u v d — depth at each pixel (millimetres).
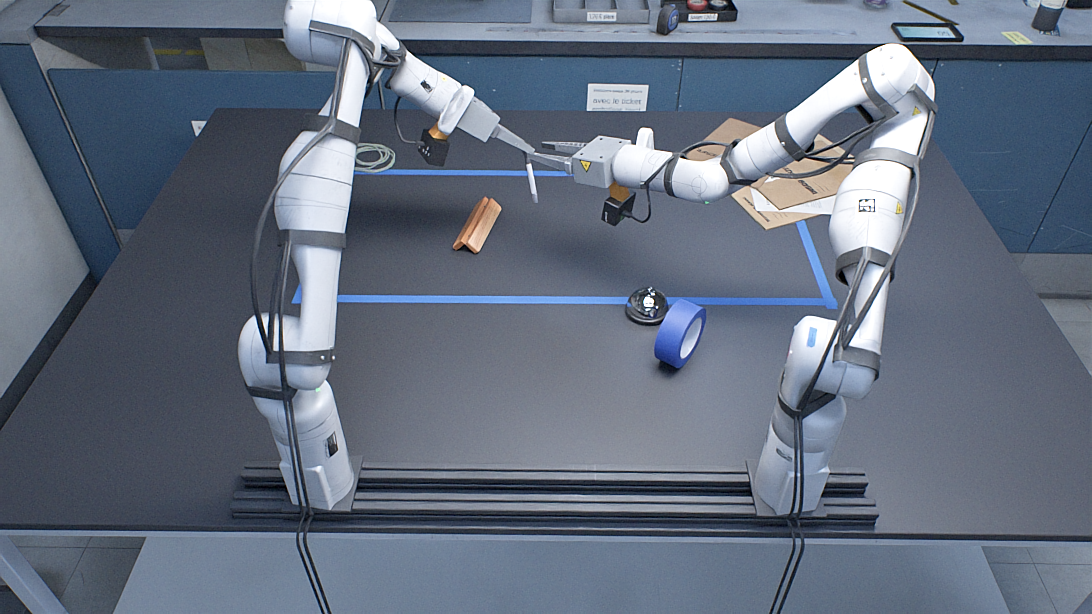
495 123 1471
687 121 2155
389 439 1351
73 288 2697
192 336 1535
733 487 1266
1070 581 2004
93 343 1520
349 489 1231
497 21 2280
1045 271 2714
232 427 1370
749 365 1481
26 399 1416
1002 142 2396
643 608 1707
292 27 1003
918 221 1818
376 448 1337
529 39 2200
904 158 1105
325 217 1017
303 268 1013
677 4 2375
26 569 1372
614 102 2331
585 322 1567
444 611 1701
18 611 1803
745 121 2155
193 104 2376
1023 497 1269
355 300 1613
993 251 1737
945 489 1280
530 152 1543
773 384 1446
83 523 1230
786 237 1773
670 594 1731
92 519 1235
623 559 1793
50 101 2361
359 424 1375
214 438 1352
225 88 2340
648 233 1782
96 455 1325
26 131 2429
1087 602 1410
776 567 1779
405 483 1270
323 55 1026
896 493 1274
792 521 1224
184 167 1978
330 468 1167
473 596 1726
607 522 1233
